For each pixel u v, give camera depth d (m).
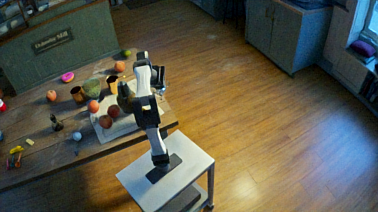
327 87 2.522
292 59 2.463
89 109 1.342
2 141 1.260
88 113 1.398
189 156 1.201
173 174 1.132
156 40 3.506
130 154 2.103
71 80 1.663
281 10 2.312
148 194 1.060
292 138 2.077
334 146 1.943
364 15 2.078
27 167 1.115
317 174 1.772
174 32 3.640
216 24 3.744
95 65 1.770
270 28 2.610
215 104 2.473
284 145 2.033
